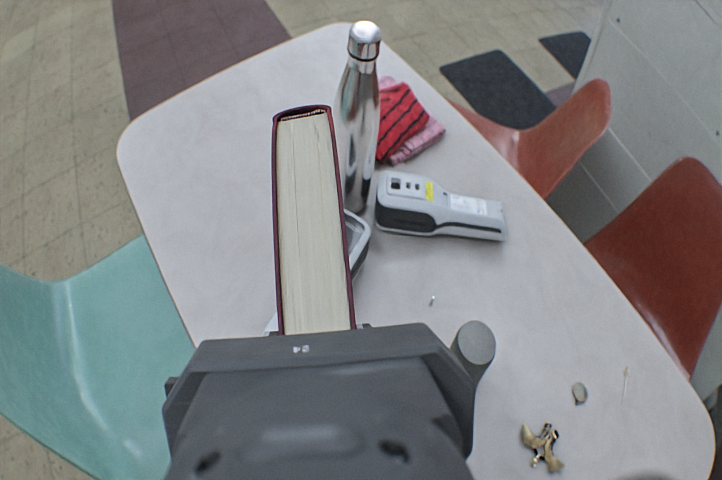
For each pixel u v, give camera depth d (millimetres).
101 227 1521
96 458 671
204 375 149
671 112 973
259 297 630
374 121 609
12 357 582
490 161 833
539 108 2212
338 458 70
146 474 713
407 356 155
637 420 587
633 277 1059
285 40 2240
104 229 1519
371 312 641
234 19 2314
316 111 275
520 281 699
